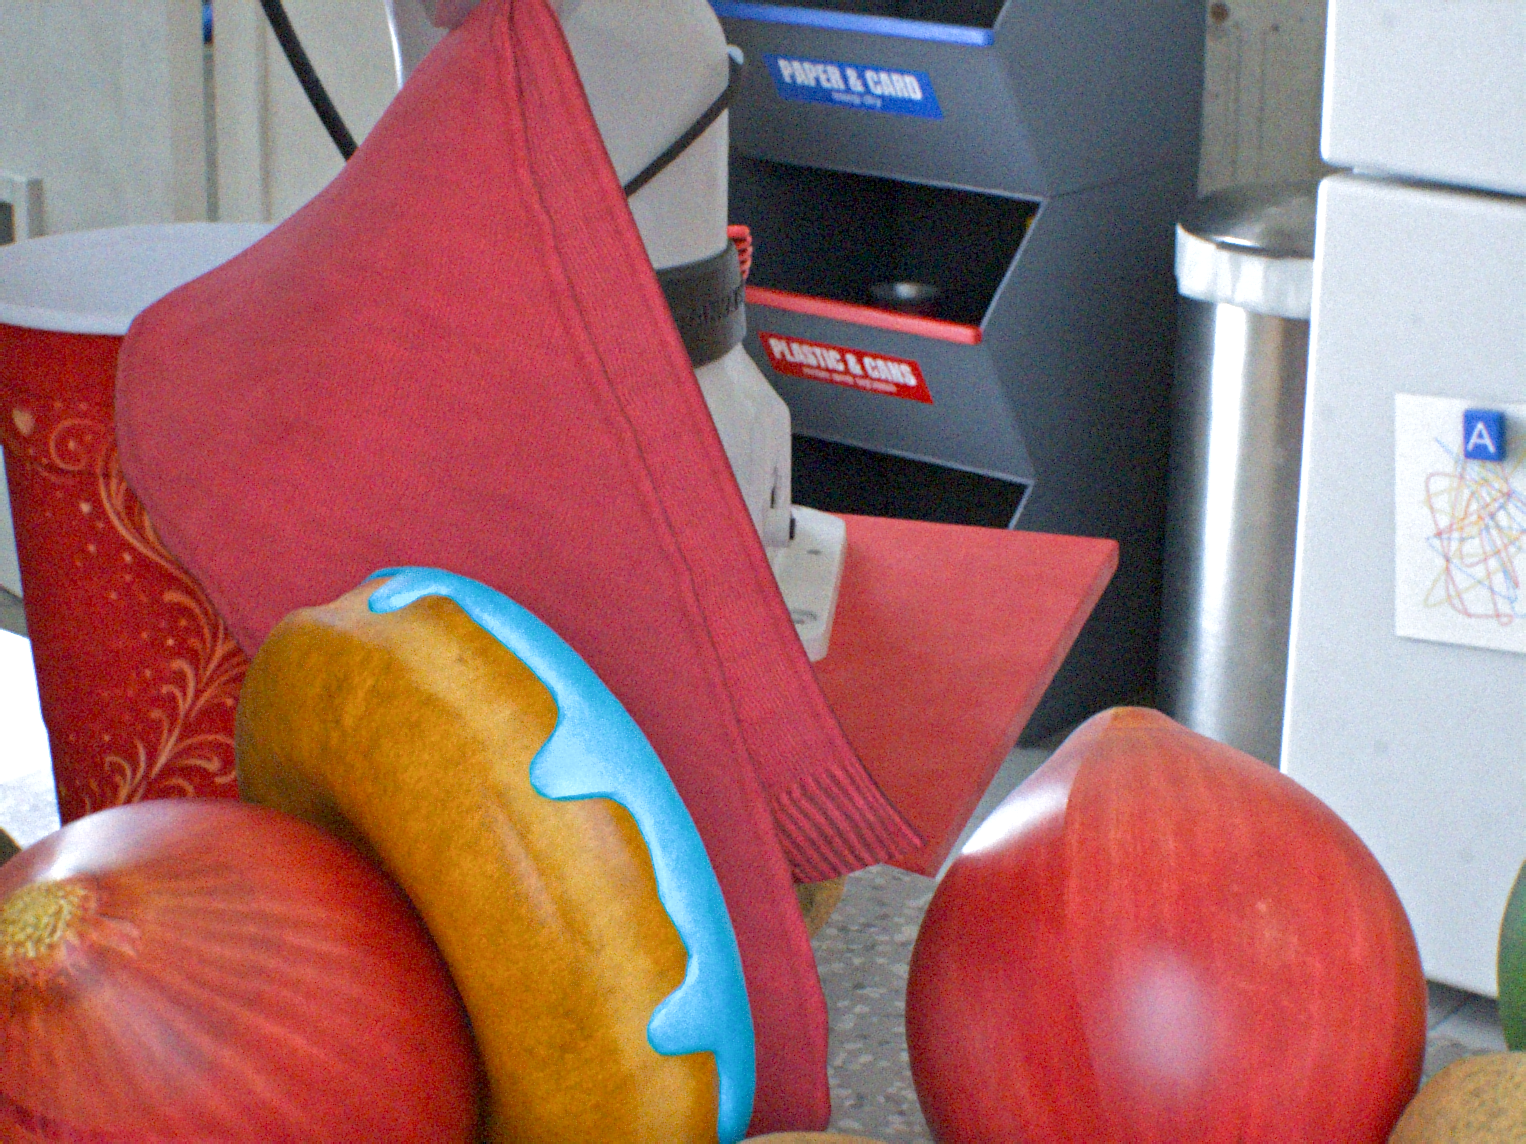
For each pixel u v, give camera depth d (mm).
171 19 2989
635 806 371
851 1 3283
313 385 445
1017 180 2963
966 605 1129
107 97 3158
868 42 2929
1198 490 2896
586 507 442
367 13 2875
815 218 3313
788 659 437
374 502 446
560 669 379
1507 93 2282
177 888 356
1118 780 397
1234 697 2913
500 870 365
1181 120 3125
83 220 3256
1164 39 3066
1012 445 3022
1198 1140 373
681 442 437
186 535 452
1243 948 377
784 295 3033
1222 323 2827
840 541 1174
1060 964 380
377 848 381
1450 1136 368
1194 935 377
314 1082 354
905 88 2950
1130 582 3235
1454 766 2454
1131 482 3194
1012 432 3005
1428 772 2471
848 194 3352
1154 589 3279
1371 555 2456
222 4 2997
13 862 373
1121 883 382
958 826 945
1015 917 387
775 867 435
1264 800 394
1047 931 383
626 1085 373
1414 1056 391
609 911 369
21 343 485
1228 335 2824
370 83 2895
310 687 386
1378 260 2388
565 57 434
